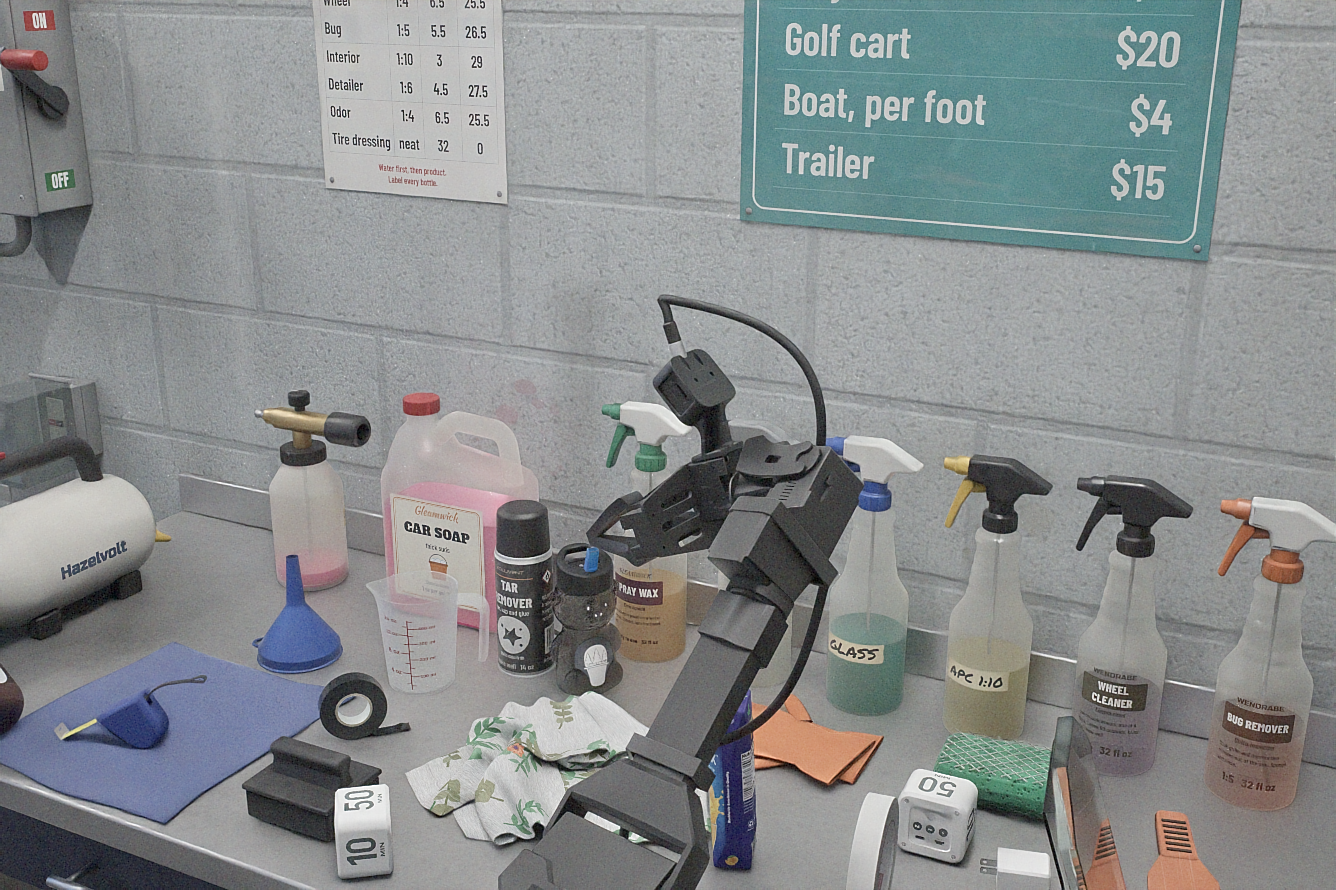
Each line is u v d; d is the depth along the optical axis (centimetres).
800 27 149.8
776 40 151.4
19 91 190.4
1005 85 142.0
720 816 126.8
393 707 156.4
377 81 176.1
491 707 156.5
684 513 112.2
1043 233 144.5
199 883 138.4
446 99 172.3
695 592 174.6
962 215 147.7
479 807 135.0
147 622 176.4
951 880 127.2
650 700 158.1
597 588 154.6
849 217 153.4
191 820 135.7
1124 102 137.4
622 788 89.1
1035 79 140.6
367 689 148.4
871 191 151.4
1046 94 140.5
